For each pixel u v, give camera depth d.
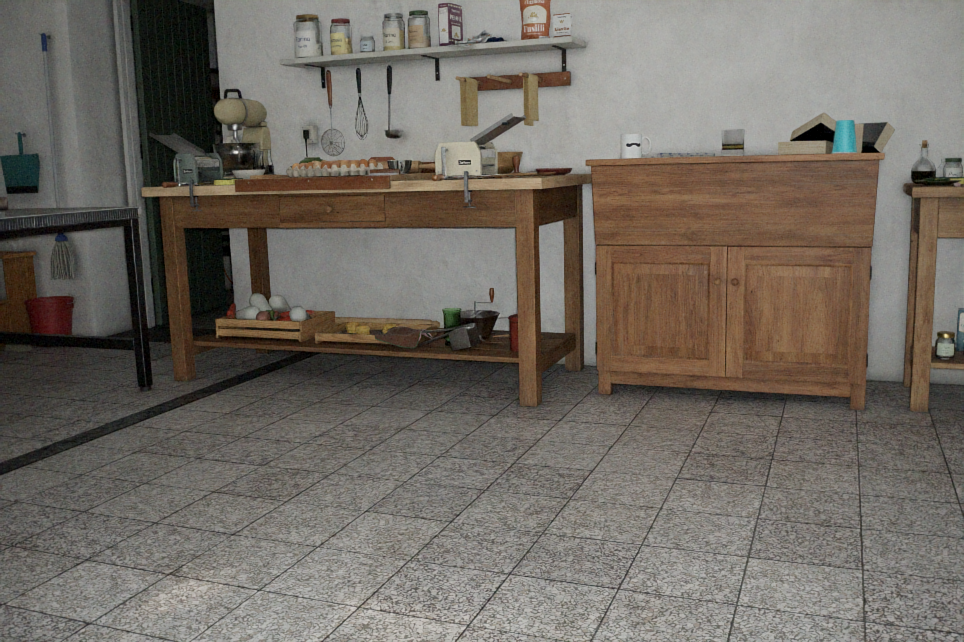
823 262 3.281
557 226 4.157
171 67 5.684
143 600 2.009
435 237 4.381
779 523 2.337
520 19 4.060
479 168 3.399
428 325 4.140
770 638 1.776
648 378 3.614
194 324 5.654
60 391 3.988
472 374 4.101
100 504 2.607
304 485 2.724
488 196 3.460
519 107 4.128
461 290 4.378
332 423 3.379
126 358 4.670
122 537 2.362
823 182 3.231
